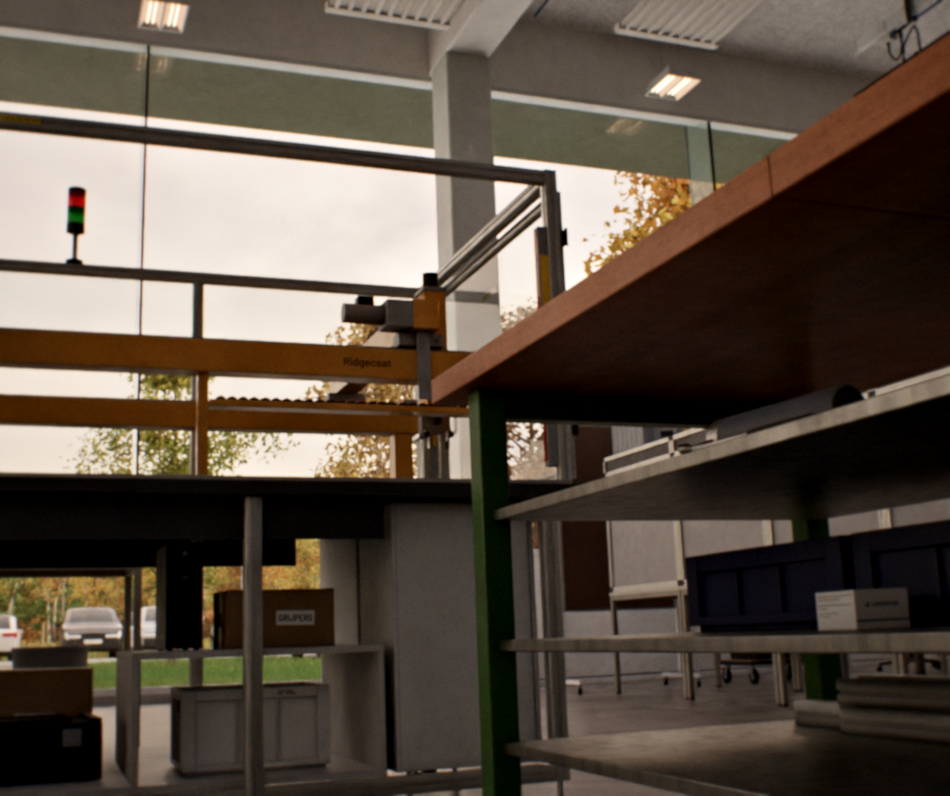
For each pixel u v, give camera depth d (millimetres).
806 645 1110
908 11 10398
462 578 3220
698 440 7661
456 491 3154
